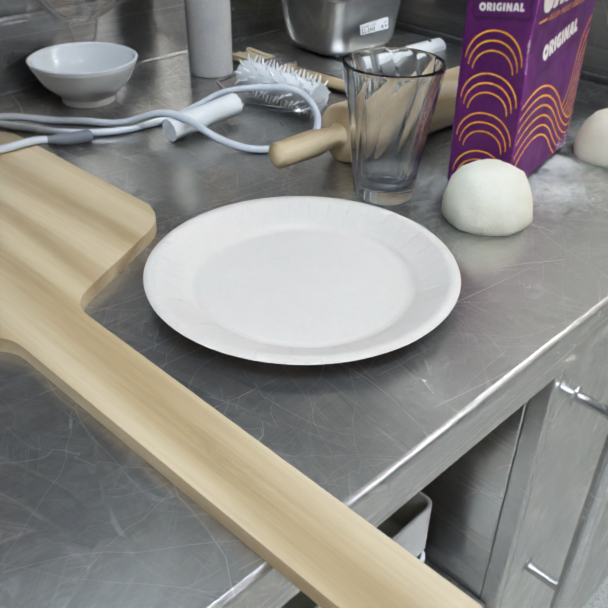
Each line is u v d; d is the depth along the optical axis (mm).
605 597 1380
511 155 666
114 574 355
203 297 546
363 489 403
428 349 503
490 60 635
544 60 652
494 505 728
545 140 710
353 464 416
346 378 476
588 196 698
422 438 434
